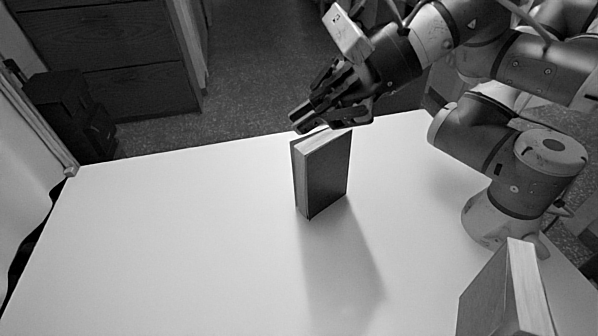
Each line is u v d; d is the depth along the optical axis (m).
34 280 0.528
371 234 0.575
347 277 0.515
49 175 0.677
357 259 0.539
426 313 0.469
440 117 0.533
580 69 0.317
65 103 1.283
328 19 0.346
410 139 0.779
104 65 1.769
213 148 0.776
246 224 0.601
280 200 0.643
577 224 1.326
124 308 0.488
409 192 0.649
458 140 0.512
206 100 2.283
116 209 0.638
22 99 0.590
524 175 0.447
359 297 0.490
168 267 0.538
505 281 0.324
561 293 0.485
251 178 0.693
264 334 0.454
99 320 0.476
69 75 1.405
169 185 0.685
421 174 0.687
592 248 1.286
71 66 1.731
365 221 0.598
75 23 1.596
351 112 0.348
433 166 0.705
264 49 2.944
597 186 1.555
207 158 0.748
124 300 0.497
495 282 0.353
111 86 1.859
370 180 0.678
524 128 1.922
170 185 0.685
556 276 0.506
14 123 0.596
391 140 0.778
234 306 0.485
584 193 1.524
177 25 1.838
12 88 0.571
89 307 0.491
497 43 0.362
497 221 0.515
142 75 1.858
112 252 0.563
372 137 0.790
